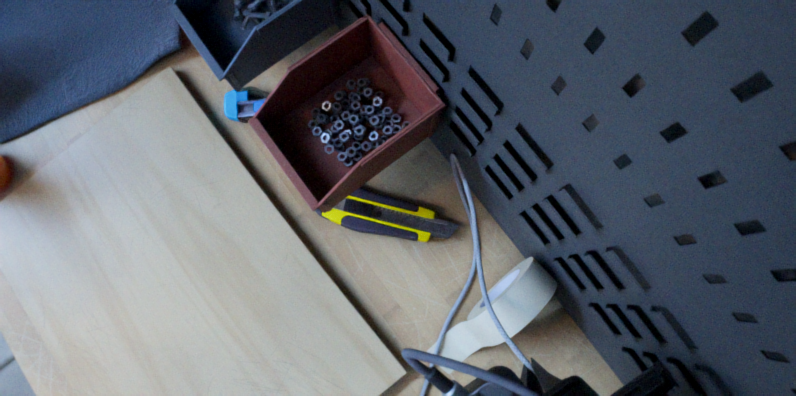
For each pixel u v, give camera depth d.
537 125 0.307
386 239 0.534
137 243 0.515
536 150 0.531
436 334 0.515
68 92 0.560
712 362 0.293
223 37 0.499
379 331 0.515
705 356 0.296
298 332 0.499
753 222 0.299
